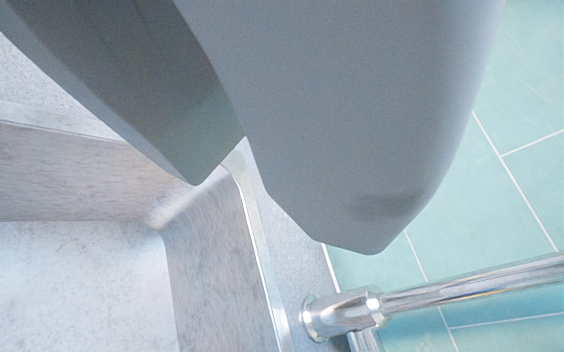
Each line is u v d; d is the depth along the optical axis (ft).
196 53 0.244
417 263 1.135
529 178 0.939
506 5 1.020
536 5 0.966
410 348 1.125
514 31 0.999
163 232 1.462
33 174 0.899
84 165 0.937
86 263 1.212
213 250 1.243
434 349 1.071
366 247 0.194
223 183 1.214
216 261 1.224
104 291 1.218
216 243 1.237
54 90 0.825
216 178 1.212
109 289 1.234
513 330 0.931
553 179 0.901
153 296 1.336
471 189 1.040
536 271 0.723
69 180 0.982
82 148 0.865
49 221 1.176
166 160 0.250
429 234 1.117
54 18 0.164
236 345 1.101
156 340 1.267
